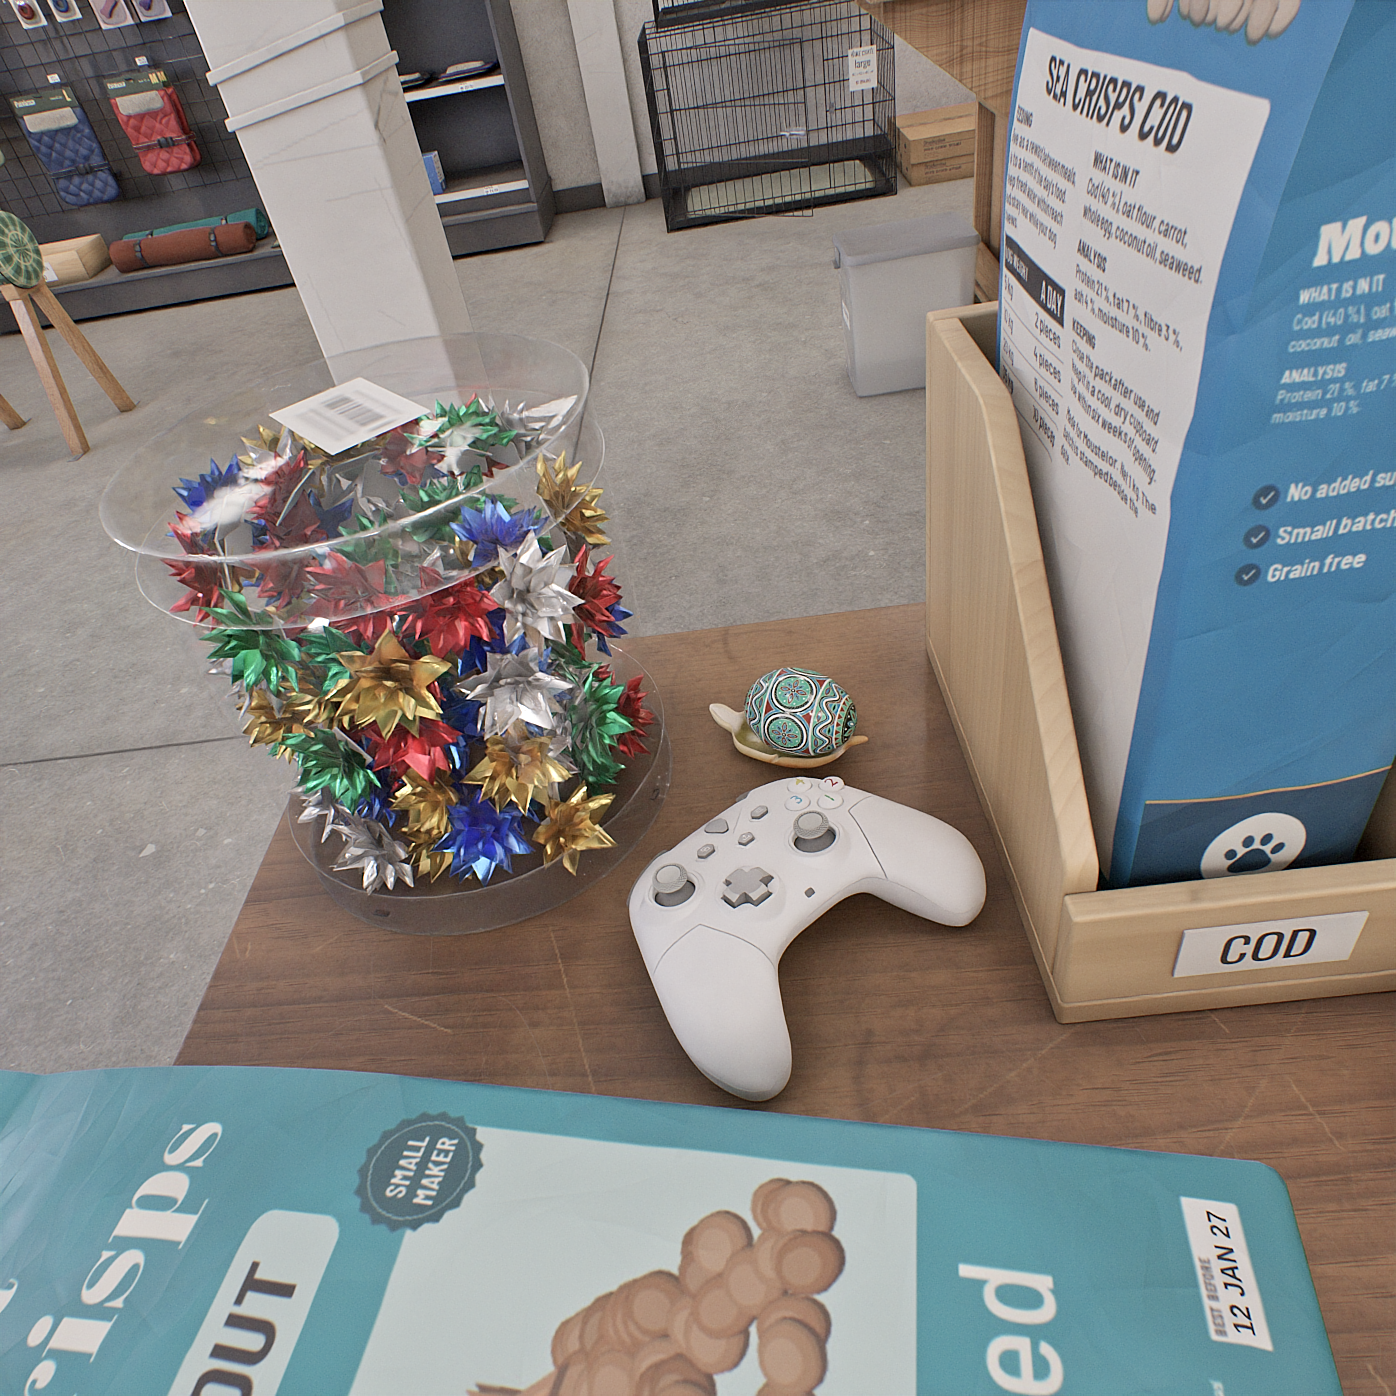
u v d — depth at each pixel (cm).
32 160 433.0
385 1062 40.5
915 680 53.5
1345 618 28.3
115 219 448.2
